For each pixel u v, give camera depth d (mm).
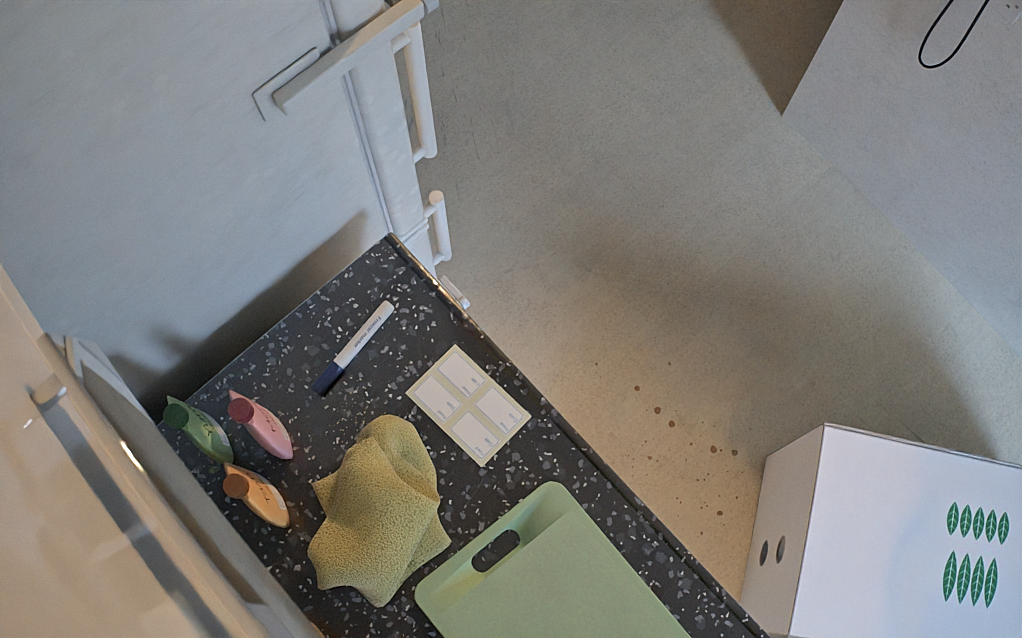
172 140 723
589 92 2171
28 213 648
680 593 963
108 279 802
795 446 1709
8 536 231
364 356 1030
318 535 941
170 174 757
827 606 1468
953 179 1807
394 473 941
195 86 693
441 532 958
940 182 1849
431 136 1172
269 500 911
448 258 1586
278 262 1038
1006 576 1485
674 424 1942
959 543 1502
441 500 985
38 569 235
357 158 987
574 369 1971
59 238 702
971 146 1695
